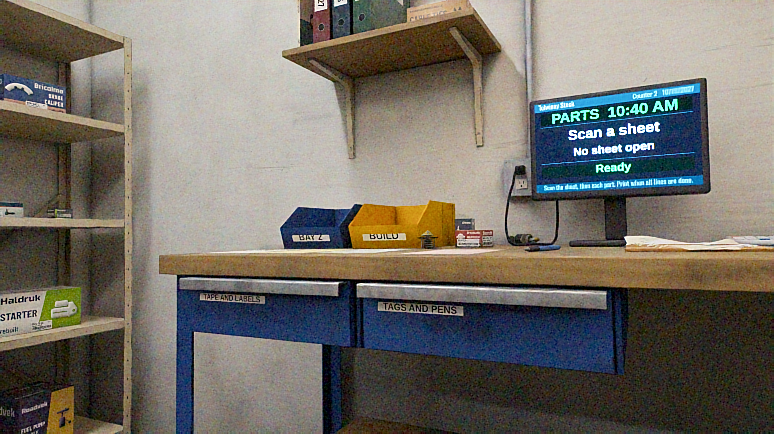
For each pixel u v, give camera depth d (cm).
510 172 147.0
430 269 84.3
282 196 190.7
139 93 229.2
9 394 185.6
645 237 114.2
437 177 162.1
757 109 124.5
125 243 208.1
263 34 196.8
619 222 125.6
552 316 76.4
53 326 190.0
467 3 138.3
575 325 74.9
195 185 211.8
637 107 120.6
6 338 173.9
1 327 175.7
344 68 166.0
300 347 185.2
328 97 182.2
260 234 195.2
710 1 129.5
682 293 130.6
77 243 237.1
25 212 217.8
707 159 114.1
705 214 128.7
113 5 238.7
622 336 74.6
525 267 77.2
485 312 81.1
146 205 225.4
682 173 116.1
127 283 208.4
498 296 76.8
